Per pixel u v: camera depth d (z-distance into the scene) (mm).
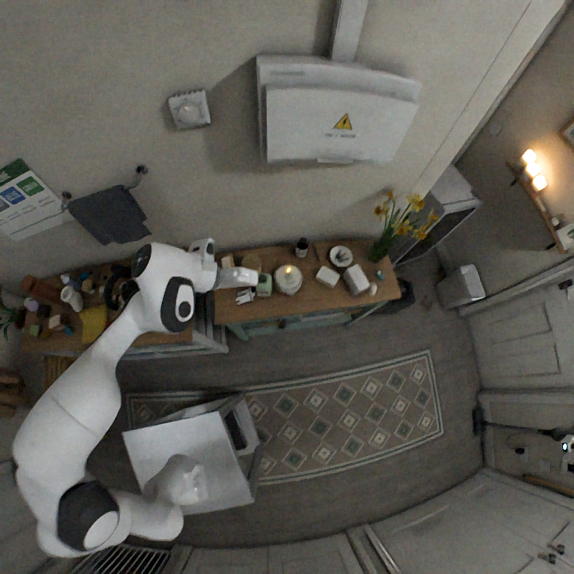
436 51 273
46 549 113
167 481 497
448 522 883
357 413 1467
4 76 138
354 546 937
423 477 1288
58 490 141
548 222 769
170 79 305
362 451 1369
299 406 1470
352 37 255
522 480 878
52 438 155
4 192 342
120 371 1450
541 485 720
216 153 523
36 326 718
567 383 761
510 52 221
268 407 1456
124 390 1405
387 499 1231
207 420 741
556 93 497
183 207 693
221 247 985
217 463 686
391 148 450
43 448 142
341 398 1501
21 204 410
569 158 582
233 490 652
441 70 314
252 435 1256
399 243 1581
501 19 165
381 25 240
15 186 349
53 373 1020
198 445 704
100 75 239
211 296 1380
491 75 290
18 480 134
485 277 1440
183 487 542
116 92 286
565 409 711
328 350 1620
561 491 572
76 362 248
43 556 448
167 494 435
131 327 399
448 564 567
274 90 303
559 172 668
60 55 167
